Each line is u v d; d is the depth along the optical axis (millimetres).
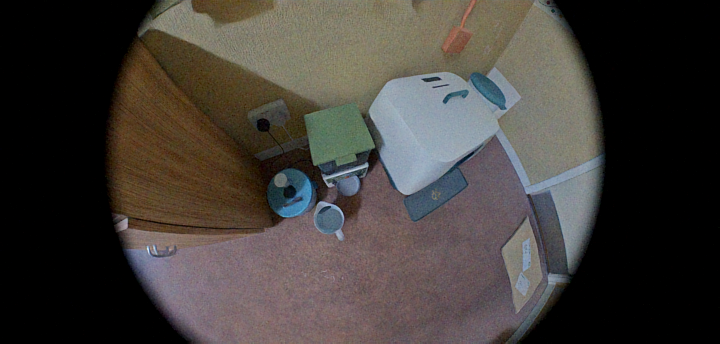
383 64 508
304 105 555
